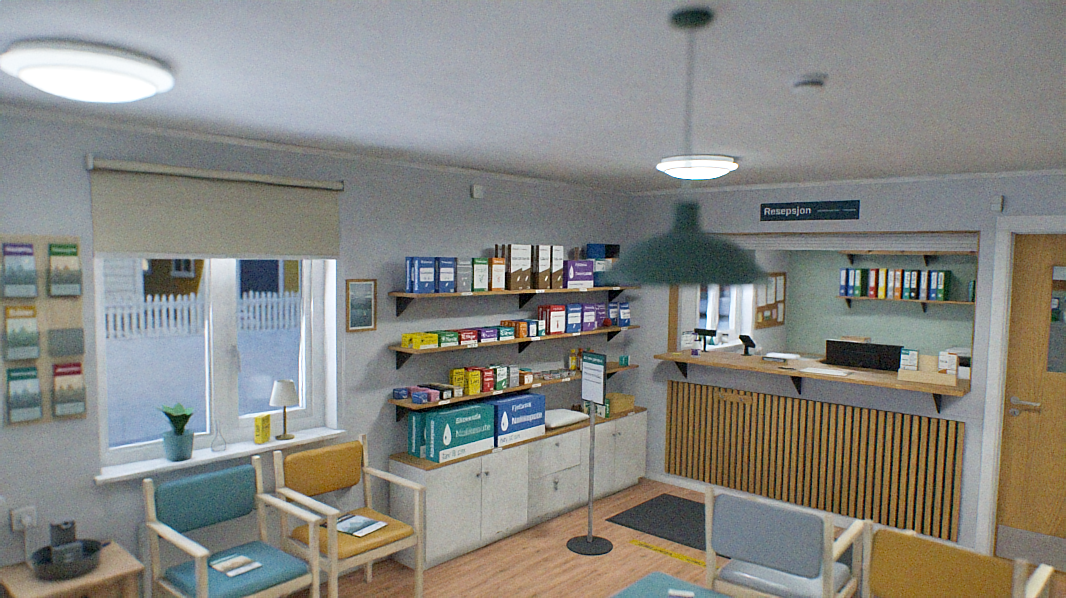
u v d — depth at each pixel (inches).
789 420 201.07
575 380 220.24
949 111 101.71
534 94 96.57
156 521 120.89
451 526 165.26
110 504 122.98
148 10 64.47
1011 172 162.95
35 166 111.68
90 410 119.79
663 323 228.38
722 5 61.38
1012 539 169.49
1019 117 104.52
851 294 310.53
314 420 157.85
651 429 233.16
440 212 175.41
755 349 316.39
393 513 167.24
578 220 216.52
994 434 167.99
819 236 200.36
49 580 106.54
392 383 167.57
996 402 167.45
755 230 206.37
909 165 158.75
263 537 135.77
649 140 132.44
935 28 65.92
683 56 77.17
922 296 291.63
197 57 80.10
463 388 179.04
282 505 130.11
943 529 175.76
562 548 176.82
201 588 109.03
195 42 74.34
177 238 128.20
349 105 105.36
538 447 187.02
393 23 67.67
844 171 171.73
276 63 82.41
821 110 103.18
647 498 214.92
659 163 163.97
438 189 174.48
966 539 173.28
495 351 192.93
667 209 225.53
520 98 99.15
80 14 65.58
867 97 94.37
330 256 151.83
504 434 177.59
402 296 161.28
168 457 130.61
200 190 130.90
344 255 153.28
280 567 122.14
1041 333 164.01
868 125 113.62
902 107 99.89
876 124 112.64
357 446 152.42
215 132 130.28
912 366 179.51
